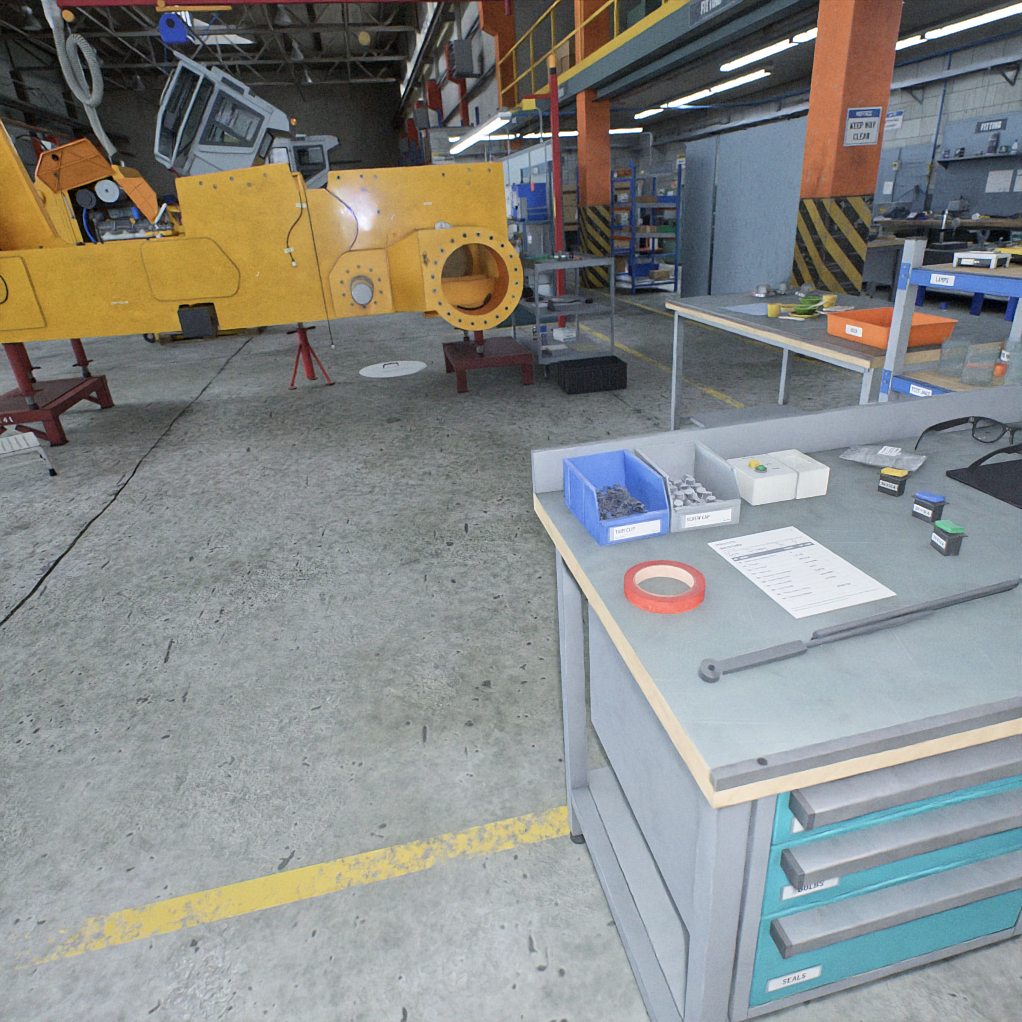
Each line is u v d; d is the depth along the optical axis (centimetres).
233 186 425.9
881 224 792.7
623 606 85.9
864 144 493.0
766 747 62.8
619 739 116.2
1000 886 79.8
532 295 857.6
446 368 598.0
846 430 130.3
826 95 491.2
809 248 535.4
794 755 61.6
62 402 478.1
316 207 441.0
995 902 87.1
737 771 60.3
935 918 85.3
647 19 742.5
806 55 826.0
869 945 84.3
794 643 74.4
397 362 636.3
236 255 441.8
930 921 85.3
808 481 110.7
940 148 779.2
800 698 68.5
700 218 788.1
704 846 73.0
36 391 458.9
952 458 123.5
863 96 479.4
